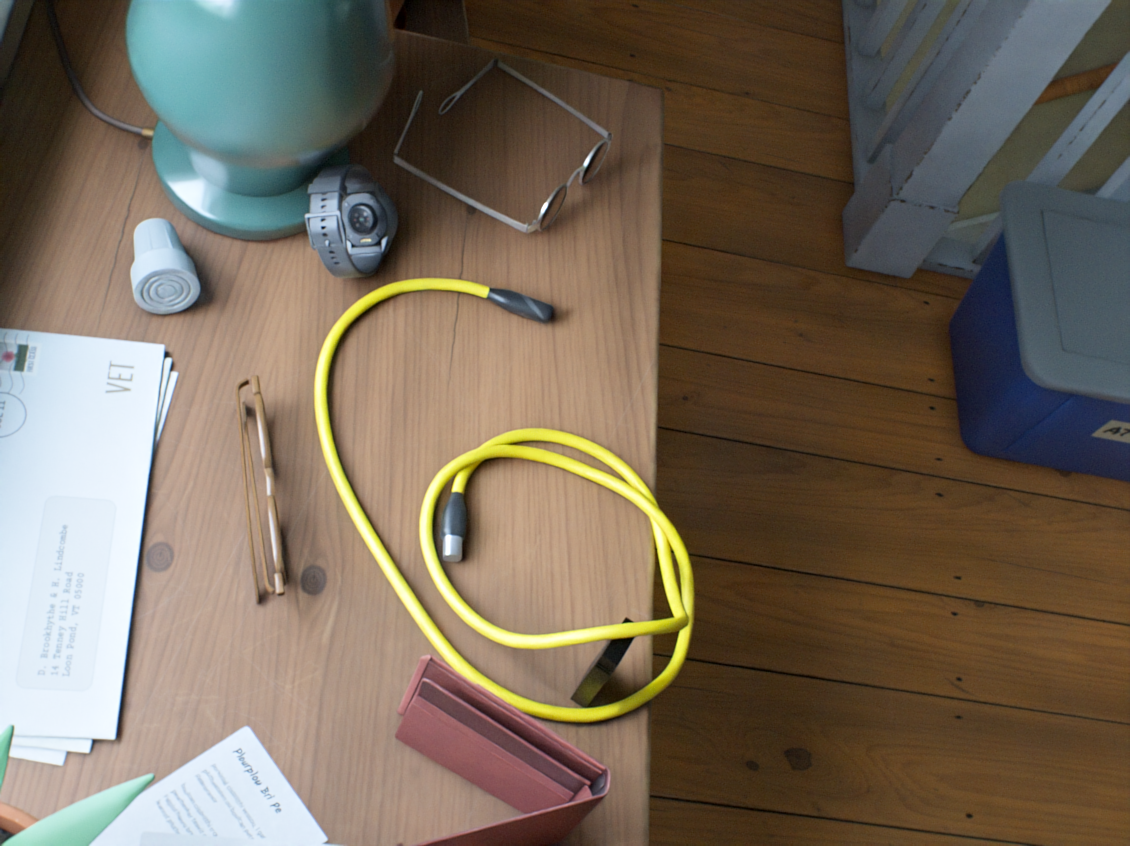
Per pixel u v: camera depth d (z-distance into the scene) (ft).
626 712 2.697
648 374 3.096
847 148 7.374
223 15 2.494
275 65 2.557
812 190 7.166
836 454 6.393
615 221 3.287
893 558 6.191
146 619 2.562
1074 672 6.129
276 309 2.949
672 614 5.798
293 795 2.469
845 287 6.897
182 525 2.667
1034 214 6.238
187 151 2.853
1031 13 5.589
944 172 6.388
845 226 7.042
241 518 2.702
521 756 2.372
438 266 3.103
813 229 7.037
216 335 2.885
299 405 2.852
